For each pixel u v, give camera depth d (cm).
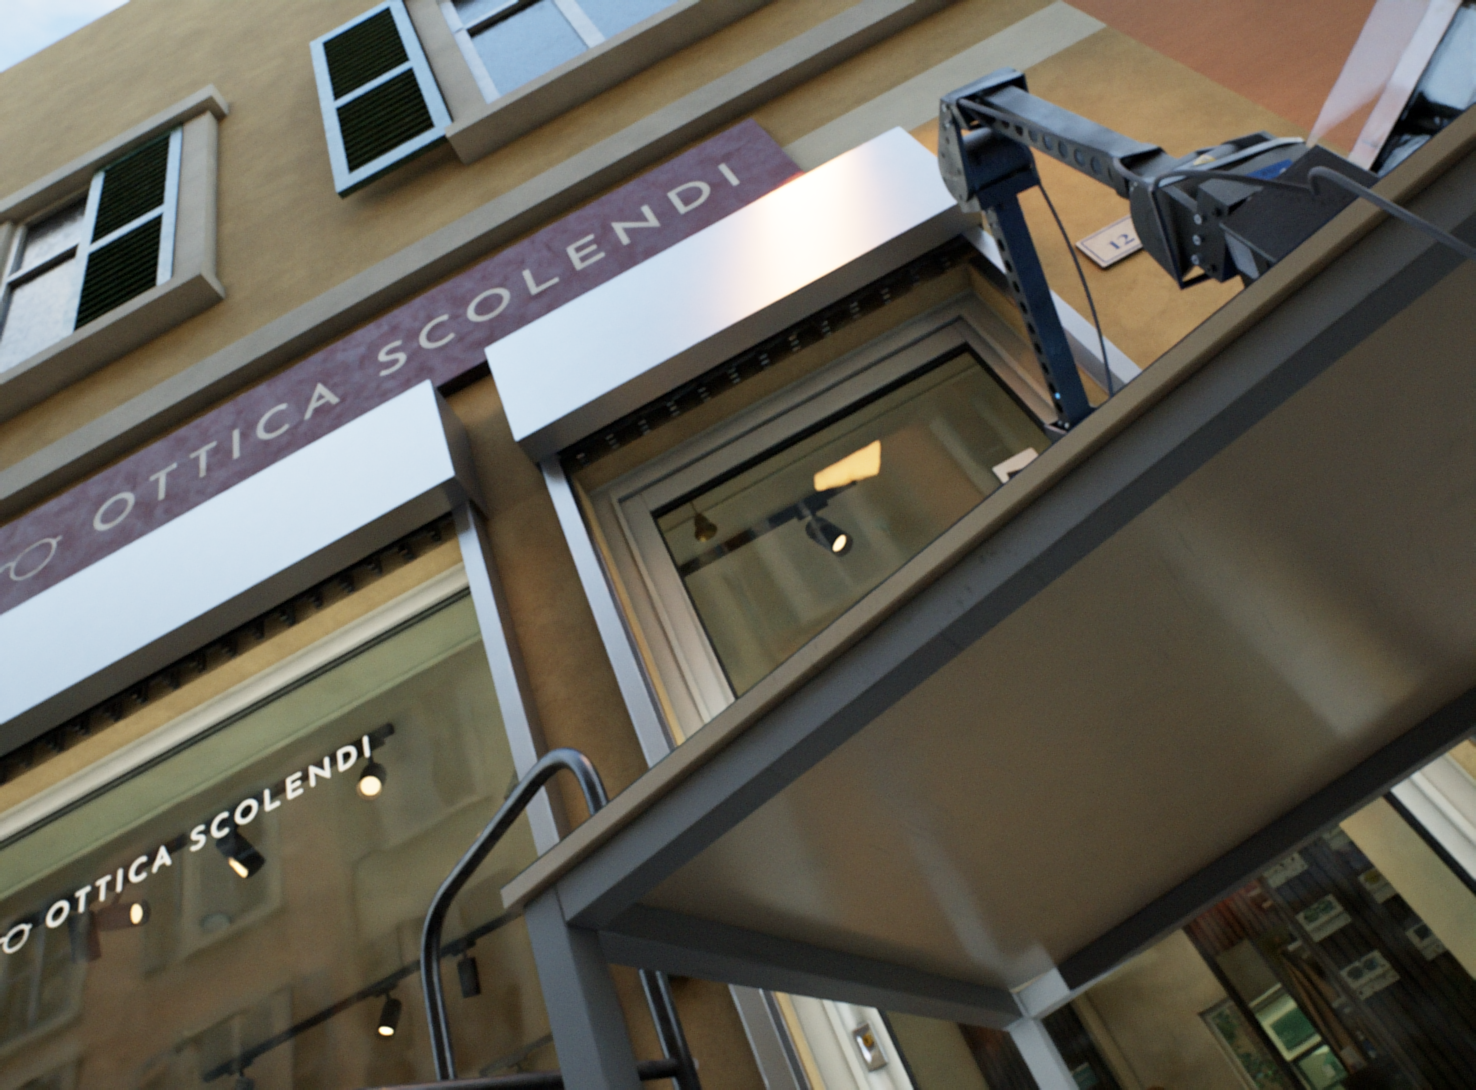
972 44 317.6
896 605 74.5
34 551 309.9
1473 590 112.0
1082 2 311.7
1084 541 70.6
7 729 245.3
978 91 106.9
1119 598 85.3
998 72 110.3
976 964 135.4
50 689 244.9
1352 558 96.0
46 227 494.9
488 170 374.1
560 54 413.8
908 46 329.5
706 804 77.2
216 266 403.0
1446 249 63.5
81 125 584.3
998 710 90.6
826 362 261.6
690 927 94.1
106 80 625.0
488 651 217.4
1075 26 304.9
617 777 198.4
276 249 393.8
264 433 306.5
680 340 245.7
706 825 77.8
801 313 248.5
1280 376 66.1
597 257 304.2
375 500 247.3
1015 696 90.0
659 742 189.6
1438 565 104.2
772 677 77.5
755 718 77.6
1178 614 90.9
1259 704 111.3
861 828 96.3
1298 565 93.0
